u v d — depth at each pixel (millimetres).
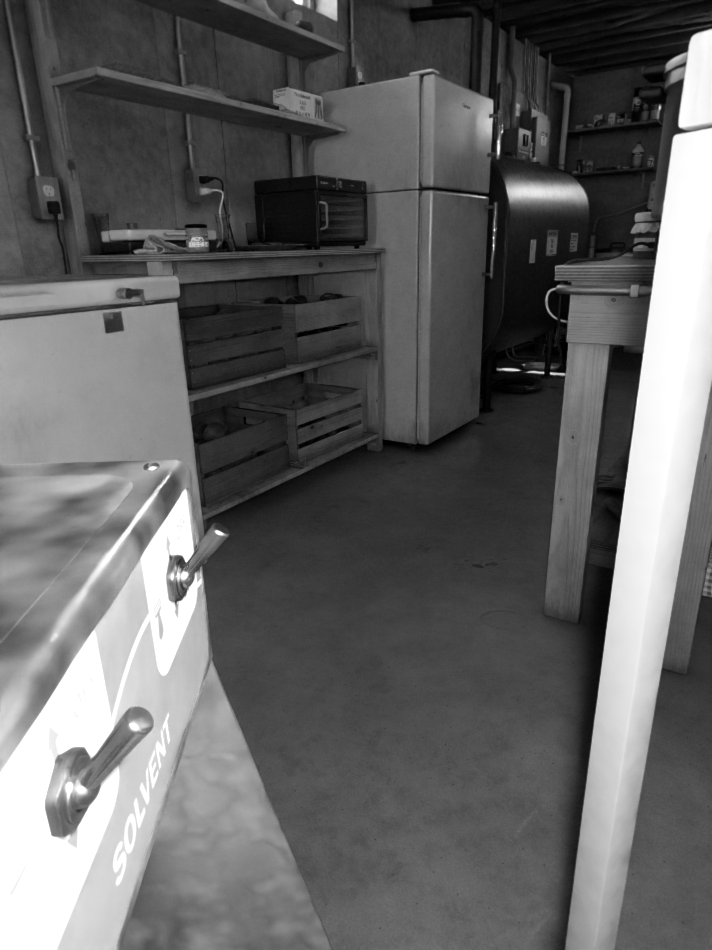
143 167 2170
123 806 167
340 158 2725
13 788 114
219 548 2052
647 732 371
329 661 1479
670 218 281
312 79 2797
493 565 1901
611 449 2930
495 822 1059
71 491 214
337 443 2753
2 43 1744
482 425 3369
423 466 2767
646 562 326
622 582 342
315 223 2376
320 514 2295
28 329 1311
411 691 1373
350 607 1698
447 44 3702
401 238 2681
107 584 161
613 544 1528
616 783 375
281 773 1168
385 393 2957
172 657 216
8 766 113
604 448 2947
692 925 896
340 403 2718
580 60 5186
